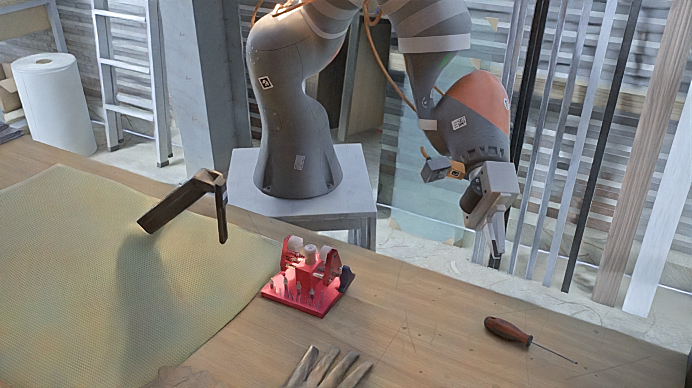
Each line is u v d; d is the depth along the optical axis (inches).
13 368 34.57
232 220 48.00
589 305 93.24
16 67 125.37
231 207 49.69
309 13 49.44
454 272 100.40
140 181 53.50
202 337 36.64
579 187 100.91
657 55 78.04
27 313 38.59
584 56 90.81
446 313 38.56
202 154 119.93
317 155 59.24
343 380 33.82
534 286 97.22
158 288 40.71
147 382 33.35
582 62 90.71
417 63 43.16
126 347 35.89
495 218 39.20
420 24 41.64
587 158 97.70
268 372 34.34
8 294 40.22
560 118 87.10
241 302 39.29
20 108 141.70
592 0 79.68
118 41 141.94
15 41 162.58
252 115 130.25
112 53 131.94
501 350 35.77
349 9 48.30
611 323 89.78
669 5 81.70
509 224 106.43
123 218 48.21
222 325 37.52
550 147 100.31
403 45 43.29
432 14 41.29
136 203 50.17
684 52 76.10
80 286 40.84
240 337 36.75
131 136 146.52
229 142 128.37
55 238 45.82
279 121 56.89
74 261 43.29
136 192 51.73
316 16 49.21
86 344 36.20
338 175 62.07
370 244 59.88
